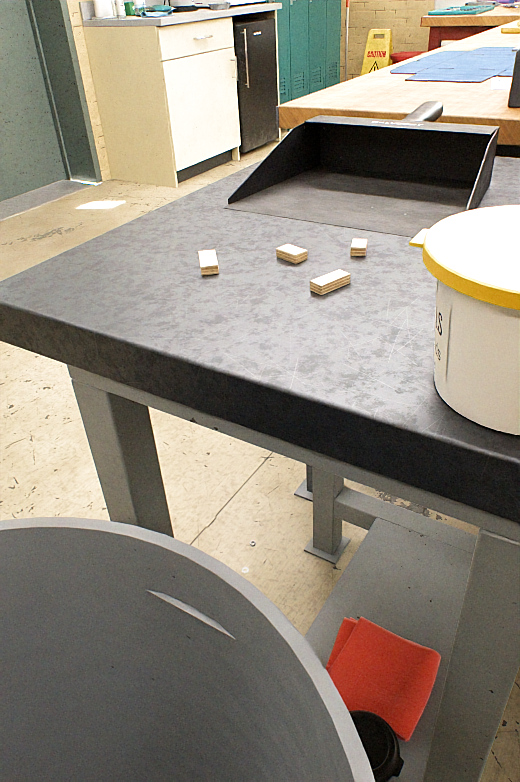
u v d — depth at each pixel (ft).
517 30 5.723
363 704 2.858
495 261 1.014
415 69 4.046
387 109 3.014
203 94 12.220
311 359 1.357
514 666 1.496
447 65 4.127
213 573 1.569
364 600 3.404
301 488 4.971
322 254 1.855
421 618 3.292
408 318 1.491
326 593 4.145
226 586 1.549
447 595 3.403
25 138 12.154
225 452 5.425
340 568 4.312
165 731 2.219
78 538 1.740
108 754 2.375
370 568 3.583
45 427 5.868
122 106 12.035
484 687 1.602
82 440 5.672
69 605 1.903
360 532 4.578
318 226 2.059
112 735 2.302
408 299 1.576
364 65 18.396
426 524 3.842
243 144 13.856
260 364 1.350
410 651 3.057
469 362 1.077
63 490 5.122
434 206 2.153
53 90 12.219
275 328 1.483
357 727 2.460
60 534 1.740
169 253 1.924
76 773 2.418
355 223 2.050
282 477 5.120
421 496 1.369
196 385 1.411
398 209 2.146
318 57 16.424
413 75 3.833
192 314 1.567
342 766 1.216
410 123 2.344
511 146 2.862
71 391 6.365
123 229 2.133
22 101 11.884
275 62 14.056
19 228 10.775
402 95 3.317
